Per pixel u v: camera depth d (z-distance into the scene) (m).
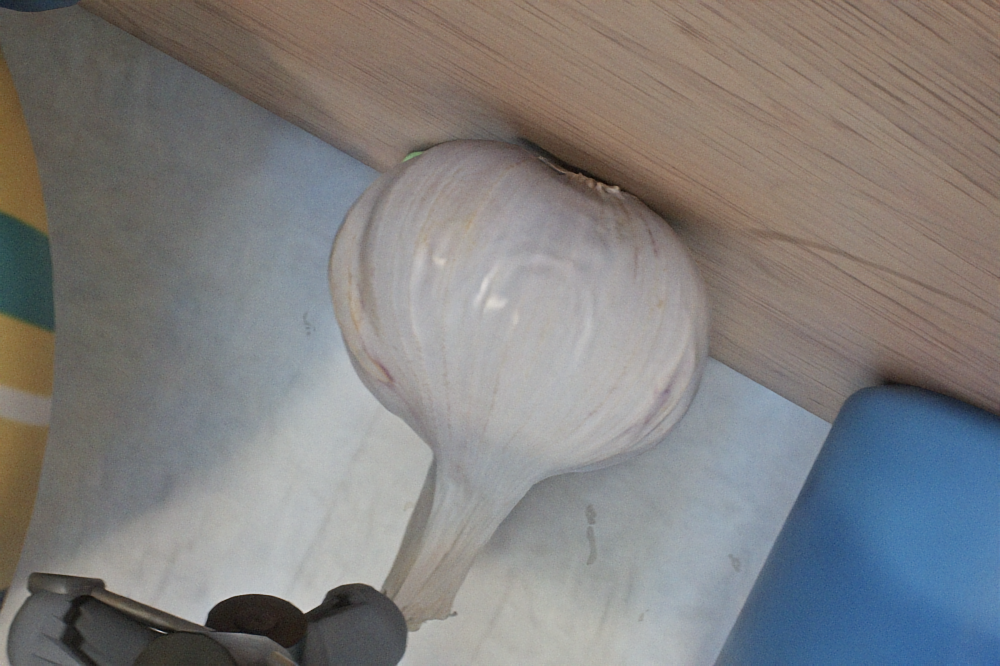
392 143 0.435
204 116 0.479
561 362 0.334
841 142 0.251
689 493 0.528
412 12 0.300
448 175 0.333
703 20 0.229
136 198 0.476
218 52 0.430
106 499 0.481
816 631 0.389
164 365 0.482
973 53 0.194
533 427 0.339
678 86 0.265
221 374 0.487
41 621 0.242
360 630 0.276
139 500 0.483
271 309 0.489
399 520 0.504
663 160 0.315
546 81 0.301
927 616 0.380
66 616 0.242
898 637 0.381
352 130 0.445
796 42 0.220
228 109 0.481
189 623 0.242
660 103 0.279
